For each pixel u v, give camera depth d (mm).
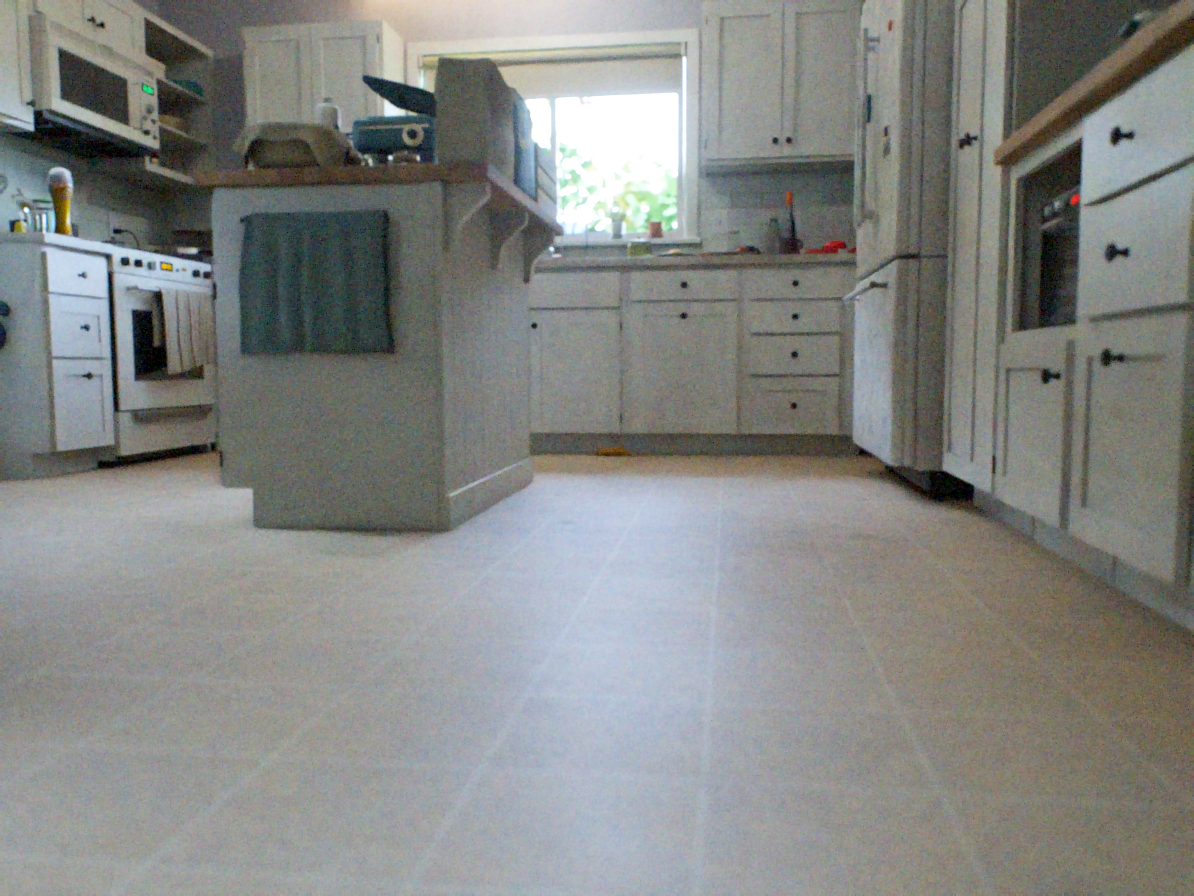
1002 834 860
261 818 896
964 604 1686
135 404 4090
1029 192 2221
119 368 3981
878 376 3200
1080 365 1731
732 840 851
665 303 4452
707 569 1984
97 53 4205
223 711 1175
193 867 808
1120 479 1570
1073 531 1759
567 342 4539
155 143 4627
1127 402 1545
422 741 1078
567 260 4483
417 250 2414
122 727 1124
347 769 1004
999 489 2241
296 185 2443
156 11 5295
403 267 2423
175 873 799
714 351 4448
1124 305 1540
